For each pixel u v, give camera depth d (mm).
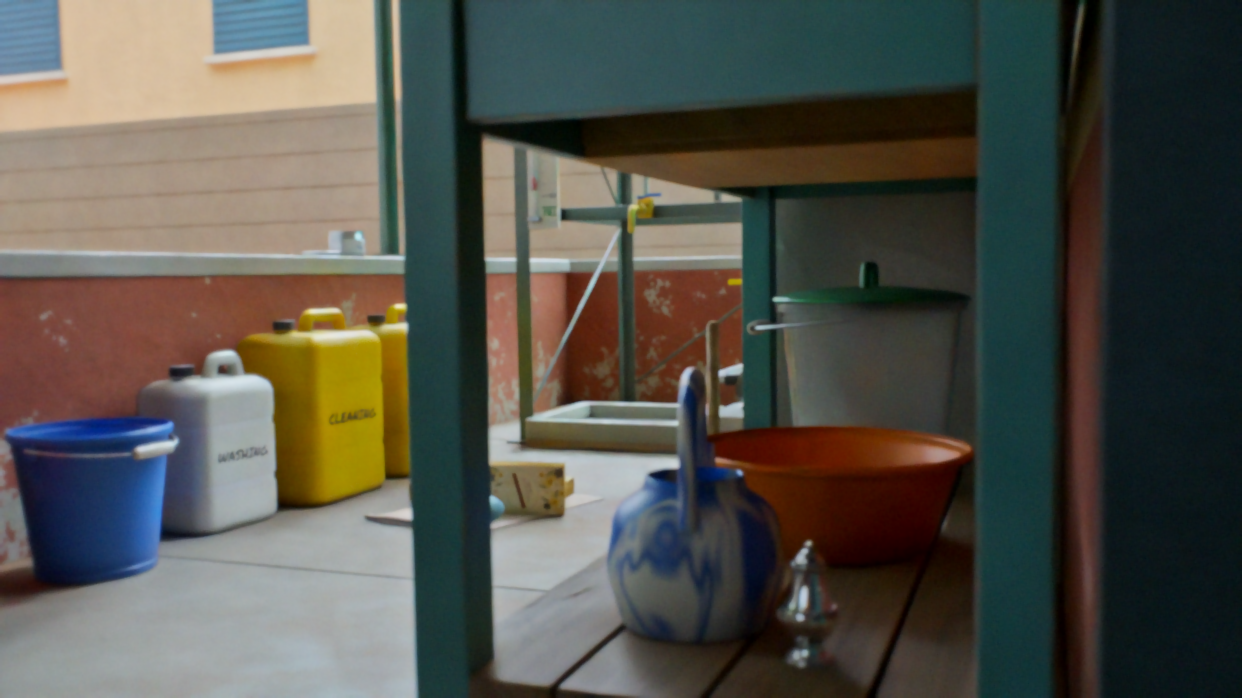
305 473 2574
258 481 2434
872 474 1171
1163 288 606
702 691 869
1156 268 607
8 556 2117
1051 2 724
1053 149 729
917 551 1261
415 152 892
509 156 6998
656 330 4468
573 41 855
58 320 2220
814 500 1200
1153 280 608
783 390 2008
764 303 1905
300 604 1820
